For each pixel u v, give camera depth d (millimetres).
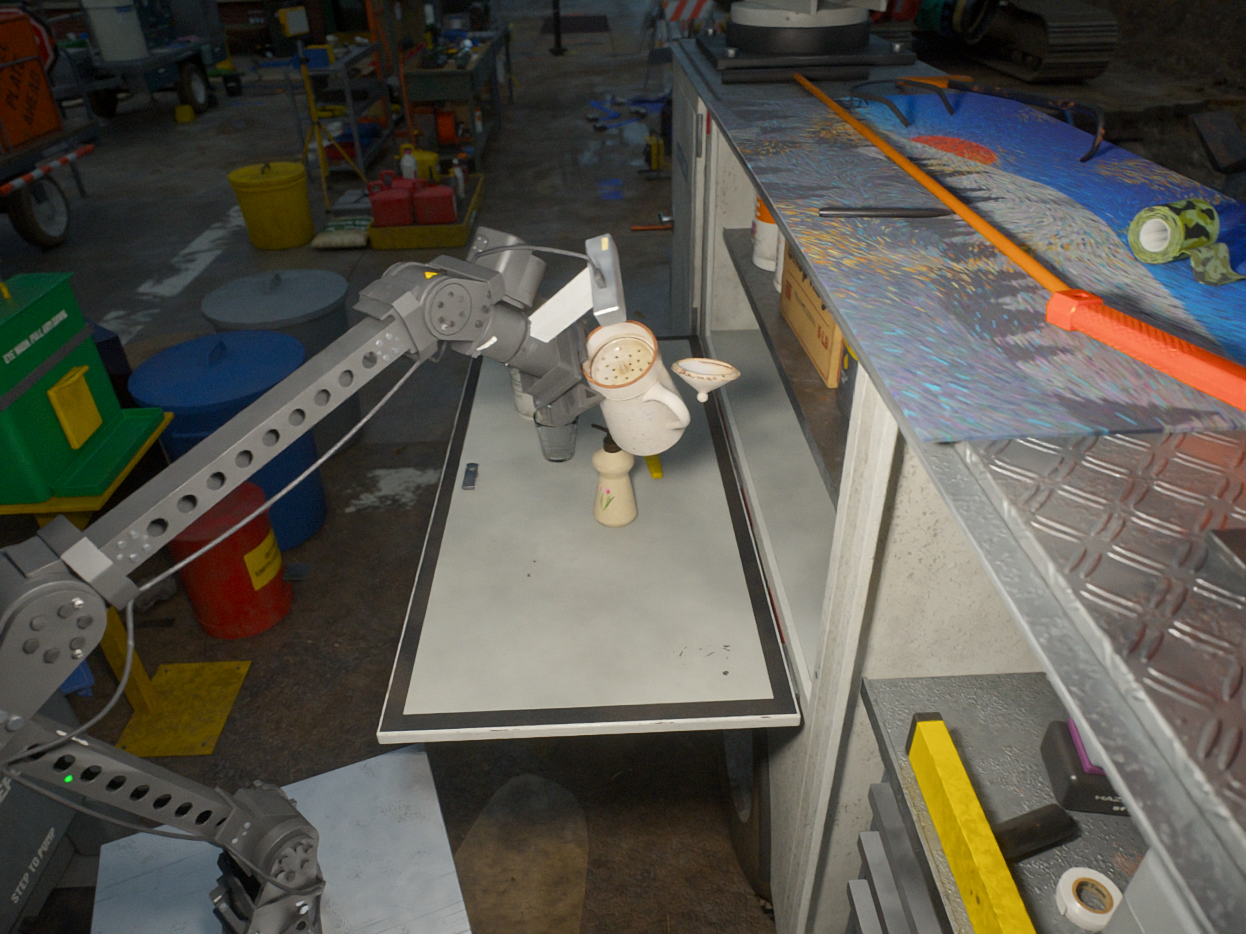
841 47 1885
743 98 1580
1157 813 347
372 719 2385
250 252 5742
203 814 805
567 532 1386
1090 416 582
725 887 1951
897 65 1852
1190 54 10547
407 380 4108
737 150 1297
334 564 2958
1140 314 721
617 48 13560
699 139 1817
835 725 957
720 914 1899
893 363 656
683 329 2284
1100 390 612
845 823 1107
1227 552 455
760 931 1865
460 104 7816
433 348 780
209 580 2529
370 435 3684
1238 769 350
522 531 1391
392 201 5577
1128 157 1149
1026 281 789
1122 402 597
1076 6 10013
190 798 749
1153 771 364
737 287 1963
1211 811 341
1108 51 9630
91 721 629
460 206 6016
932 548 851
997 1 8164
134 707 2394
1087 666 415
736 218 1873
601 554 1337
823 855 1146
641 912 1907
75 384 1876
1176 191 1014
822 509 1416
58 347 1856
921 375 639
